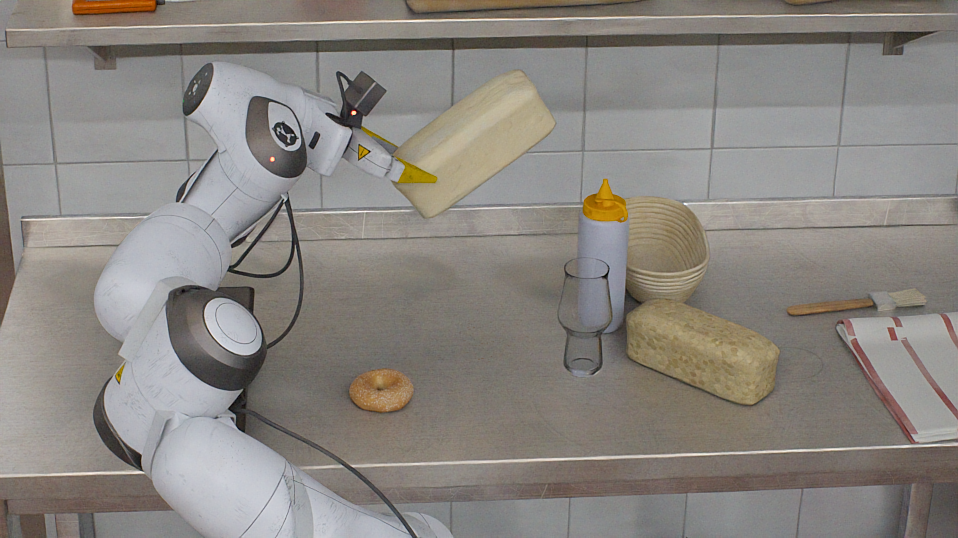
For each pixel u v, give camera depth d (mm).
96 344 2714
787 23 2636
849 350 2711
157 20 2594
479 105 2434
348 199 2993
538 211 3008
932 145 3019
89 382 2622
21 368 2653
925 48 2940
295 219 2986
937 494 3333
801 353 2703
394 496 2520
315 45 2872
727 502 3309
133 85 2881
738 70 2936
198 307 1879
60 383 2618
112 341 2721
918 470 2560
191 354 1861
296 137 2234
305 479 1900
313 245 2990
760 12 2637
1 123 2894
